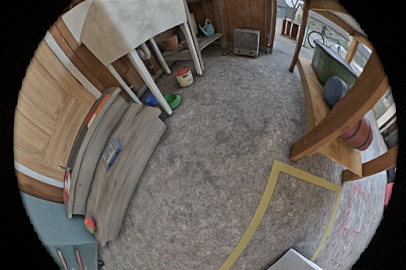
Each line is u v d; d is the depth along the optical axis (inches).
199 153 23.97
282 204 16.14
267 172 19.52
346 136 8.15
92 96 20.00
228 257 13.58
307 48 40.62
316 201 13.65
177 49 33.53
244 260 12.52
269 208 16.55
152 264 13.75
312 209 13.27
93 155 18.99
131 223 19.43
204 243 15.93
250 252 13.22
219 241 15.69
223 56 39.82
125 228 18.86
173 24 14.59
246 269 11.15
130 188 21.67
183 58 33.11
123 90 30.16
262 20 23.55
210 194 20.12
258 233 14.86
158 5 8.25
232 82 31.16
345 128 5.36
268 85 28.39
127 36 9.06
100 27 4.74
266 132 22.83
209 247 15.36
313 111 14.64
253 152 21.75
